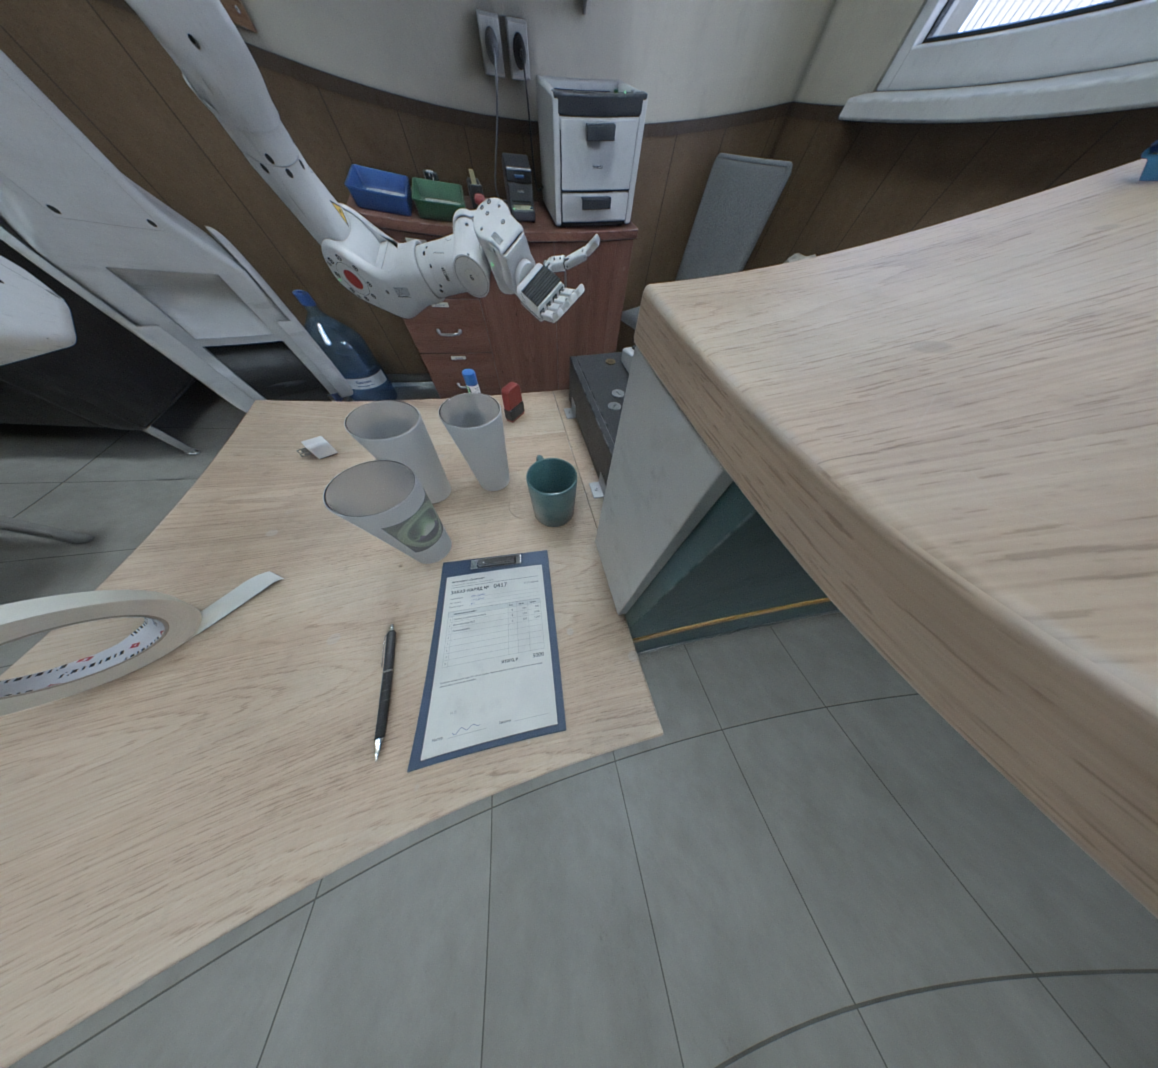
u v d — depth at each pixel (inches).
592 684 13.12
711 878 31.17
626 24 50.34
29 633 11.34
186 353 23.89
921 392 4.26
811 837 33.28
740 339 5.30
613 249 53.28
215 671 13.36
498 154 54.05
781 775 35.45
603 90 50.33
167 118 50.57
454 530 17.67
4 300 16.99
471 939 29.03
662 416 6.81
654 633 19.28
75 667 12.79
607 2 49.10
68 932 10.39
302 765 11.64
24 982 10.12
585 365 22.32
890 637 3.21
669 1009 28.10
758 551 7.27
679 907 30.21
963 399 4.13
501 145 53.57
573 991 28.11
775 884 31.48
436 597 15.19
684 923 29.86
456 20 47.48
